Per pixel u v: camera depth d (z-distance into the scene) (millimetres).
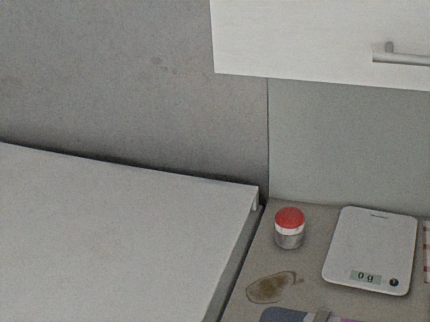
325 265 961
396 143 1024
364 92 1014
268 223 1118
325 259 1000
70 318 873
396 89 984
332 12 657
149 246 1022
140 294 912
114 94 1264
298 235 1027
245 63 733
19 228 1103
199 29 1111
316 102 1064
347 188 1108
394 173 1050
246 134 1161
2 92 1418
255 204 1167
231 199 1125
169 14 1126
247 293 951
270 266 1005
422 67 634
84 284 944
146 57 1189
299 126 1100
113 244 1037
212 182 1210
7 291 938
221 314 947
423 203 1046
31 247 1046
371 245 987
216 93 1152
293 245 1033
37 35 1292
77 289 934
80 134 1357
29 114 1406
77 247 1037
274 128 1125
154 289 920
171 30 1138
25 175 1284
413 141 1007
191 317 854
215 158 1218
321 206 1144
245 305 926
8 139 1480
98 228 1085
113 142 1322
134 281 942
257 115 1132
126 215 1115
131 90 1240
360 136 1052
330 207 1136
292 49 698
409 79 646
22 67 1352
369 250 976
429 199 1037
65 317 875
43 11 1257
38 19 1272
